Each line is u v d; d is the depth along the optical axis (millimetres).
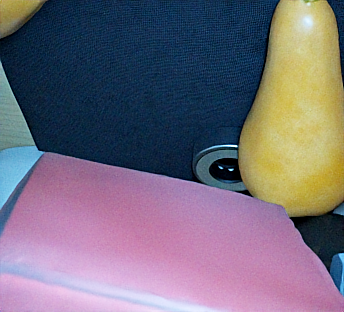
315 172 285
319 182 287
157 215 91
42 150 416
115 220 84
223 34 304
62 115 384
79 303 64
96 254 70
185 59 324
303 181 287
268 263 85
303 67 263
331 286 84
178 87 344
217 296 69
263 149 292
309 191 289
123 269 68
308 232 388
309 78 265
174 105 358
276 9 266
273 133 285
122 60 333
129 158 409
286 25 259
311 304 76
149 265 72
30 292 63
